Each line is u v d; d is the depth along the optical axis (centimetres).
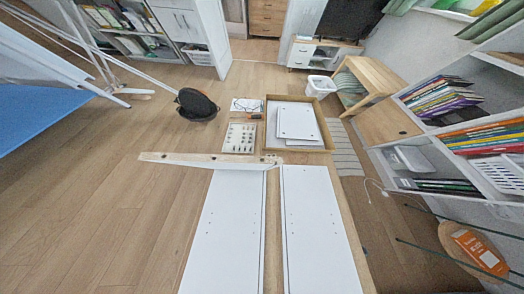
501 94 58.0
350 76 130.8
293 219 34.9
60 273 52.9
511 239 54.7
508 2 52.2
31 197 68.1
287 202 37.4
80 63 153.3
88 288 51.1
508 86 56.5
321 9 127.6
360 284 29.3
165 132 100.7
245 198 37.2
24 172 75.3
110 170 79.7
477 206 63.6
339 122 122.4
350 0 107.6
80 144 88.9
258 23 233.7
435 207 77.9
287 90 151.3
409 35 100.2
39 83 107.6
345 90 130.9
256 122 58.5
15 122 72.0
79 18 68.3
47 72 102.2
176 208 70.0
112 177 77.3
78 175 76.5
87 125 99.1
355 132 116.7
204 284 26.6
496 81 59.5
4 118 73.1
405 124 74.8
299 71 184.6
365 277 30.0
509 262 54.7
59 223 62.5
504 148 46.3
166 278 54.2
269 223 35.1
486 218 60.9
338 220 35.6
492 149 48.7
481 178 51.2
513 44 50.4
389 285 58.0
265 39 263.5
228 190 38.2
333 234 33.5
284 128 52.8
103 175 77.6
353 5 110.7
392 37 113.7
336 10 114.3
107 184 74.7
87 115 105.2
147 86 135.4
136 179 77.6
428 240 69.7
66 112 79.3
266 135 53.4
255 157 15.9
